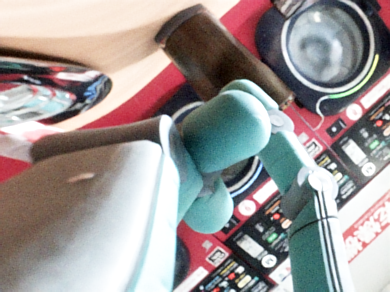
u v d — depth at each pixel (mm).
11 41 219
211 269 1816
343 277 90
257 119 83
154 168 54
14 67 220
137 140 60
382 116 1921
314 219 100
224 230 1795
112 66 279
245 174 1697
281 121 124
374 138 1941
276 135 118
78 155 54
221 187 108
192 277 1786
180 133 85
